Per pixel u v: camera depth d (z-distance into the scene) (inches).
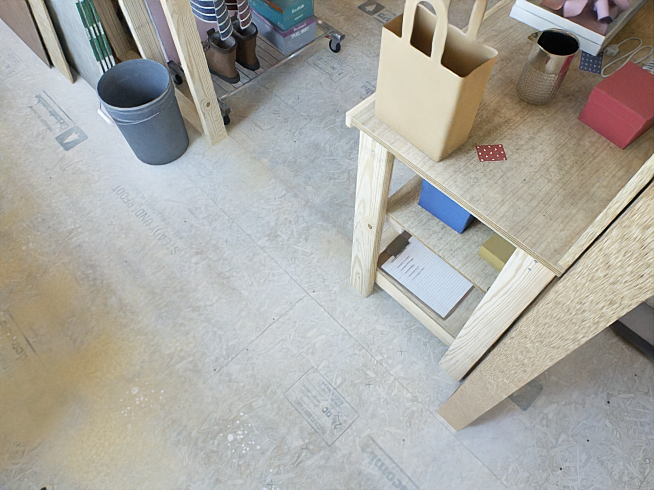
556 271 35.05
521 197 38.02
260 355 67.82
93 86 94.53
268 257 75.79
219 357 67.74
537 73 40.36
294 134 88.85
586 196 38.00
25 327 70.25
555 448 61.31
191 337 69.22
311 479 59.79
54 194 82.46
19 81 96.84
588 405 63.93
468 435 62.20
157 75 80.42
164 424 63.22
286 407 64.20
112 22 92.63
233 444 61.94
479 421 63.05
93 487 59.59
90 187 83.14
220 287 73.24
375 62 98.61
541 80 40.57
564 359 67.09
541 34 39.92
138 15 78.45
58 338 69.35
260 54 100.23
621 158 39.91
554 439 61.85
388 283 66.01
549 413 63.47
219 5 69.21
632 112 37.78
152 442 62.16
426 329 69.51
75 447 61.88
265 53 100.37
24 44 102.64
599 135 41.22
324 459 60.93
